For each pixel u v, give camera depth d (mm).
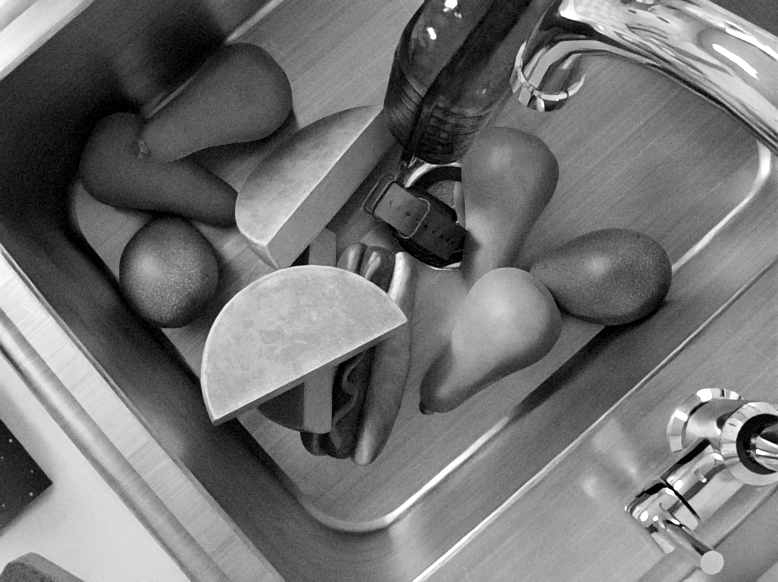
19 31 597
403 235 751
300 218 687
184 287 675
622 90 771
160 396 645
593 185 765
